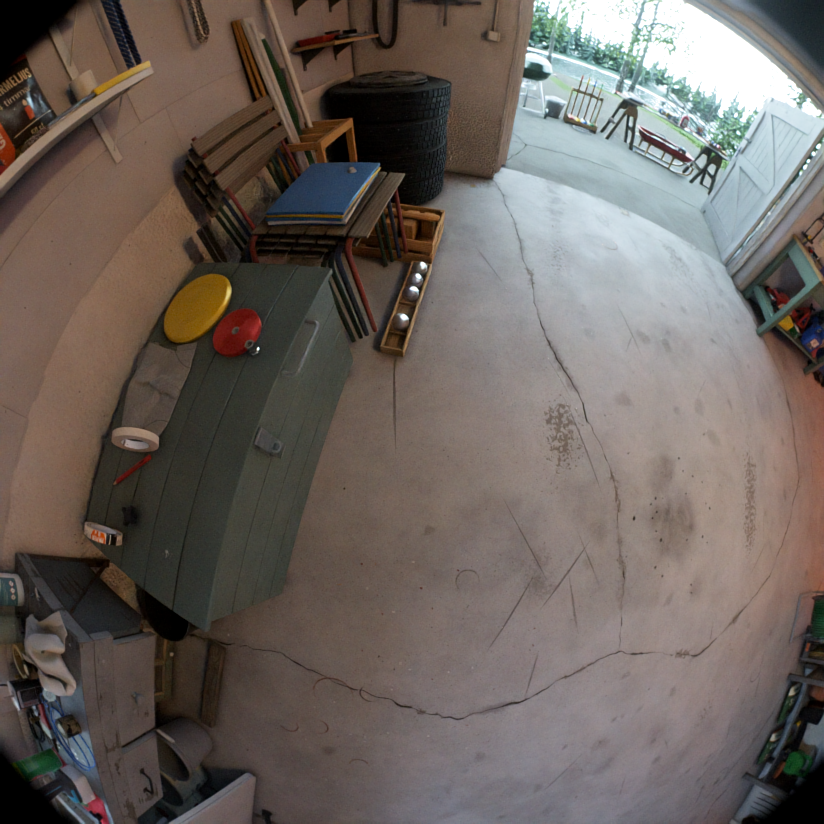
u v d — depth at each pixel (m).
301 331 0.719
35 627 0.210
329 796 0.614
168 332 0.688
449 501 1.105
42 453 0.412
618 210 1.779
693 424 1.201
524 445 1.173
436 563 1.033
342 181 0.822
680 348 1.350
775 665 0.602
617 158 2.240
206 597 0.498
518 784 0.641
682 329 1.398
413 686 0.867
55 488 0.457
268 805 0.537
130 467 0.585
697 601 0.903
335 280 0.953
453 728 0.792
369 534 1.066
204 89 0.468
